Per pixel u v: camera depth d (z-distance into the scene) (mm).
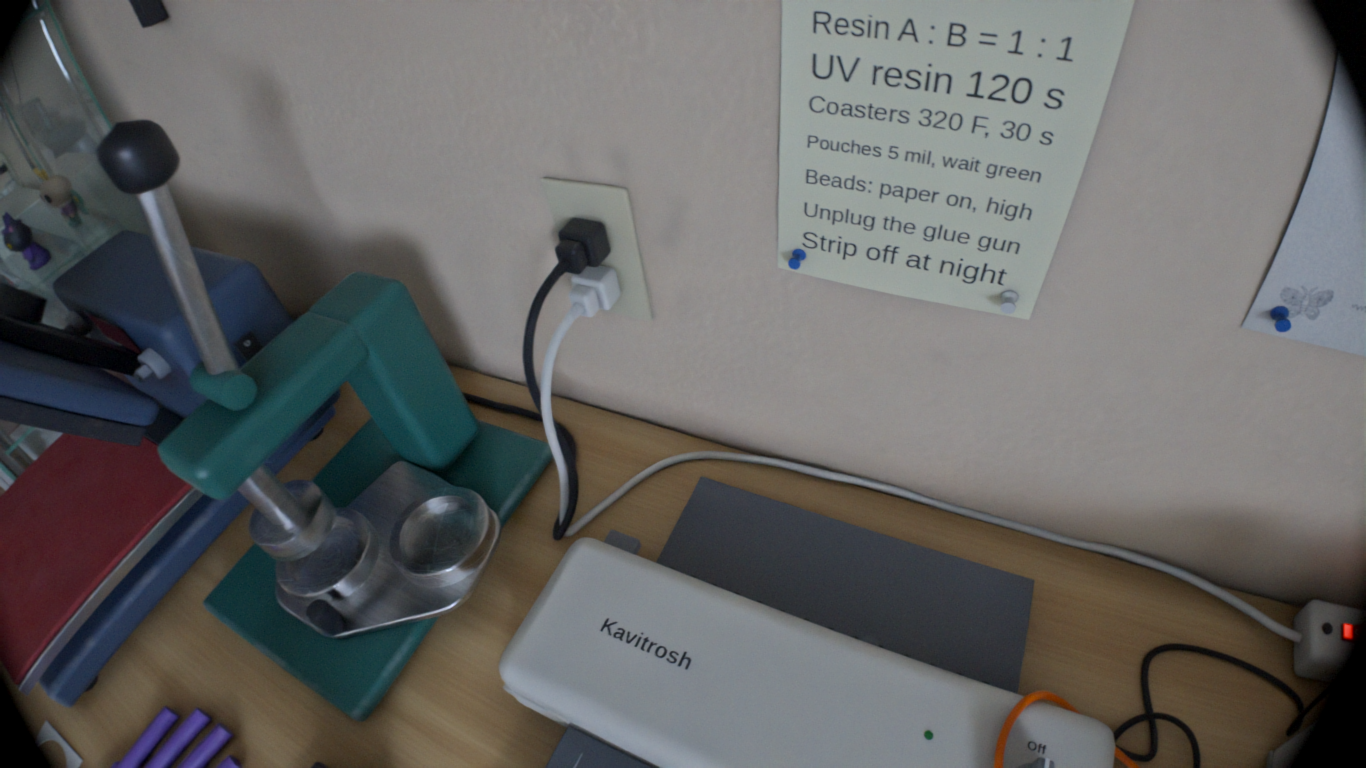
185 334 459
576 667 374
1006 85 275
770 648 368
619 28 342
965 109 291
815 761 321
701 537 473
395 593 466
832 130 329
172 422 627
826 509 507
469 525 492
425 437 519
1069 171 286
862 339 418
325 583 458
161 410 643
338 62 454
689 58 337
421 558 476
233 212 696
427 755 409
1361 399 281
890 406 449
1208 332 306
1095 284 320
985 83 279
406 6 391
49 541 471
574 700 362
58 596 430
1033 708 323
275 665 466
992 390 399
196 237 796
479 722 422
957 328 379
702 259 432
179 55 535
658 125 374
